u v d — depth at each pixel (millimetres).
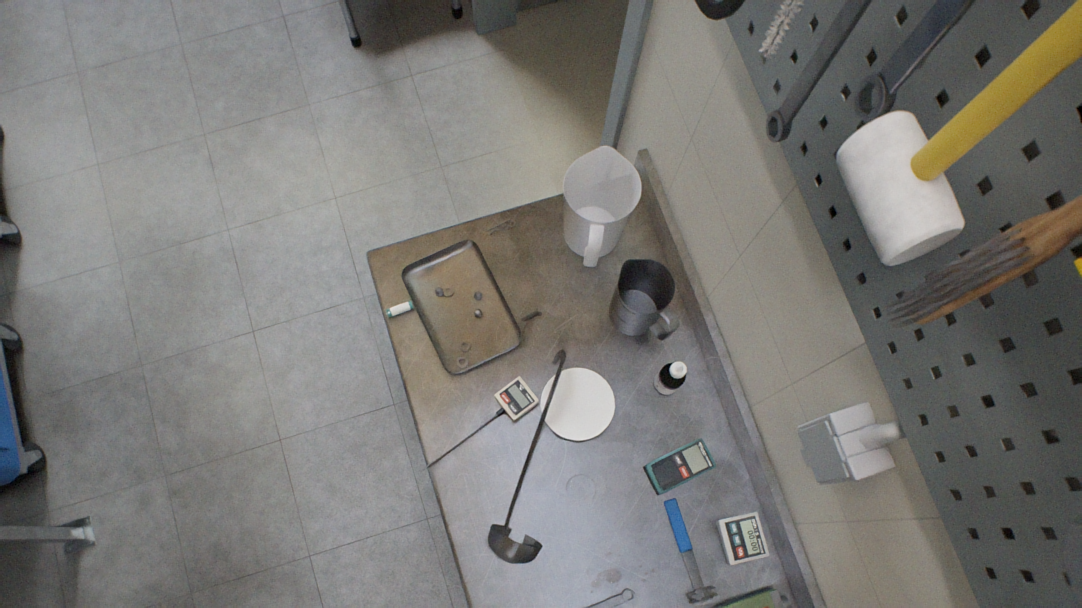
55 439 1895
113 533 1844
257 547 1836
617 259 1030
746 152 723
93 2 2170
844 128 527
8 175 2053
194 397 1917
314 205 2030
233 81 2113
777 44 580
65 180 2050
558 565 943
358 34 2105
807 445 692
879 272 539
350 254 1999
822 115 549
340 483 1869
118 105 2098
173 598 1810
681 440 976
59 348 1947
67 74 2120
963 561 546
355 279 1984
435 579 1818
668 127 908
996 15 372
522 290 1021
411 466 1877
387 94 2102
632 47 918
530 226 1041
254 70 2120
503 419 983
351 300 1971
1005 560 497
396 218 2020
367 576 1820
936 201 406
